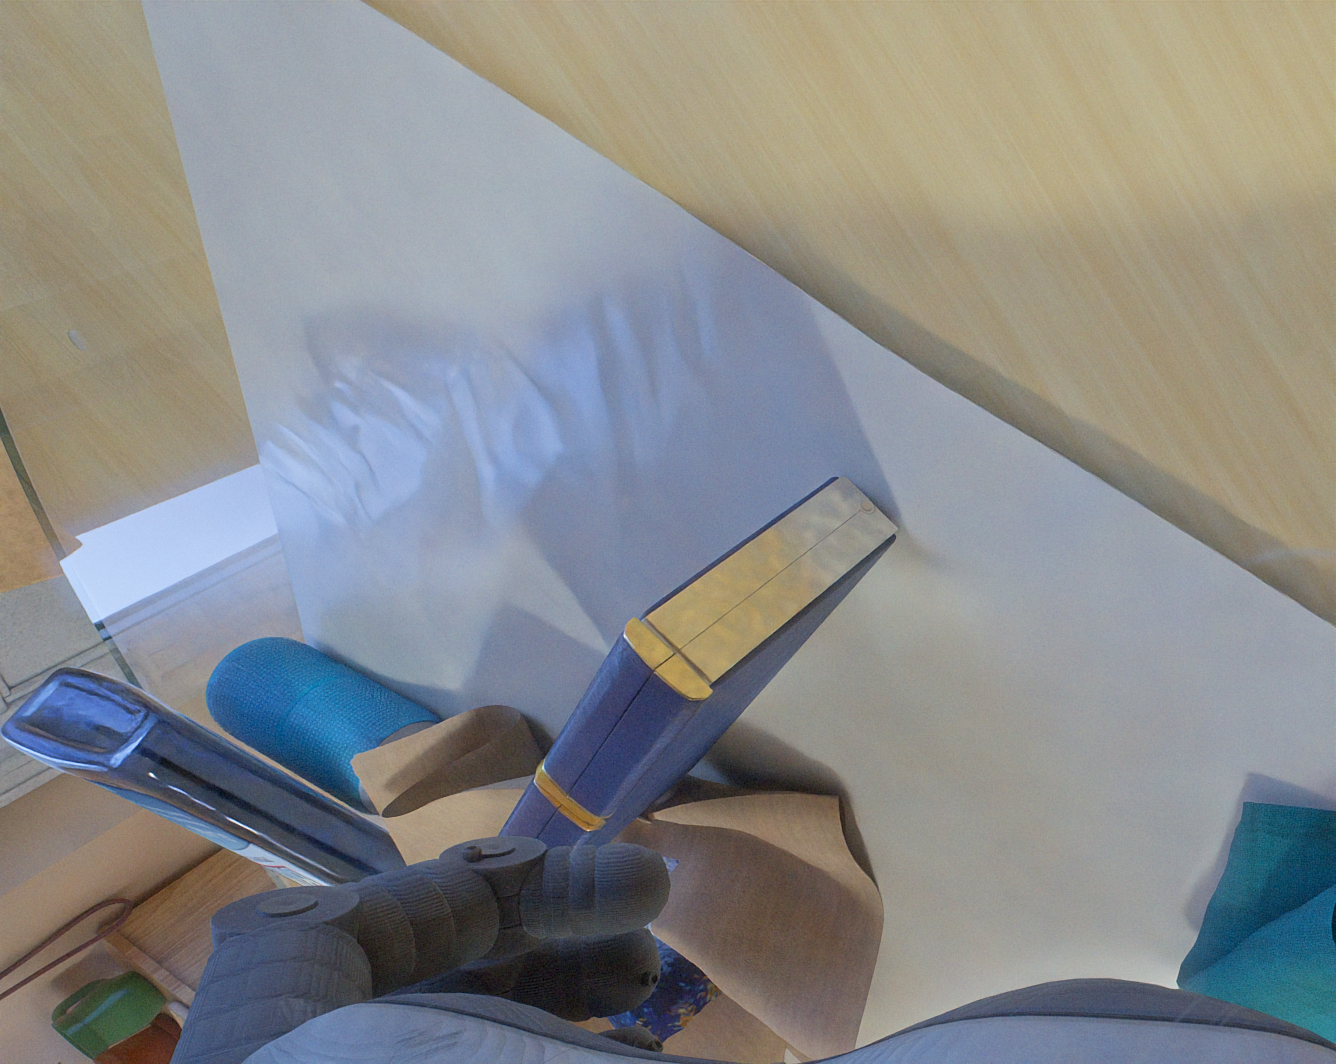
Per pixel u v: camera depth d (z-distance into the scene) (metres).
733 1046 0.480
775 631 0.271
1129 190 0.232
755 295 0.287
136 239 0.424
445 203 0.321
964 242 0.258
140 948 1.691
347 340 0.385
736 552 0.273
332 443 0.430
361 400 0.403
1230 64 0.209
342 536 0.471
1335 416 0.240
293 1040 0.091
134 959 1.672
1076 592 0.295
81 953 1.708
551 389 0.348
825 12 0.240
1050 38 0.221
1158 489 0.273
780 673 0.380
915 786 0.382
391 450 0.413
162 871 1.754
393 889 0.143
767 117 0.263
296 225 0.360
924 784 0.379
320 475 0.449
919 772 0.376
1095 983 0.092
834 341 0.283
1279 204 0.220
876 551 0.300
